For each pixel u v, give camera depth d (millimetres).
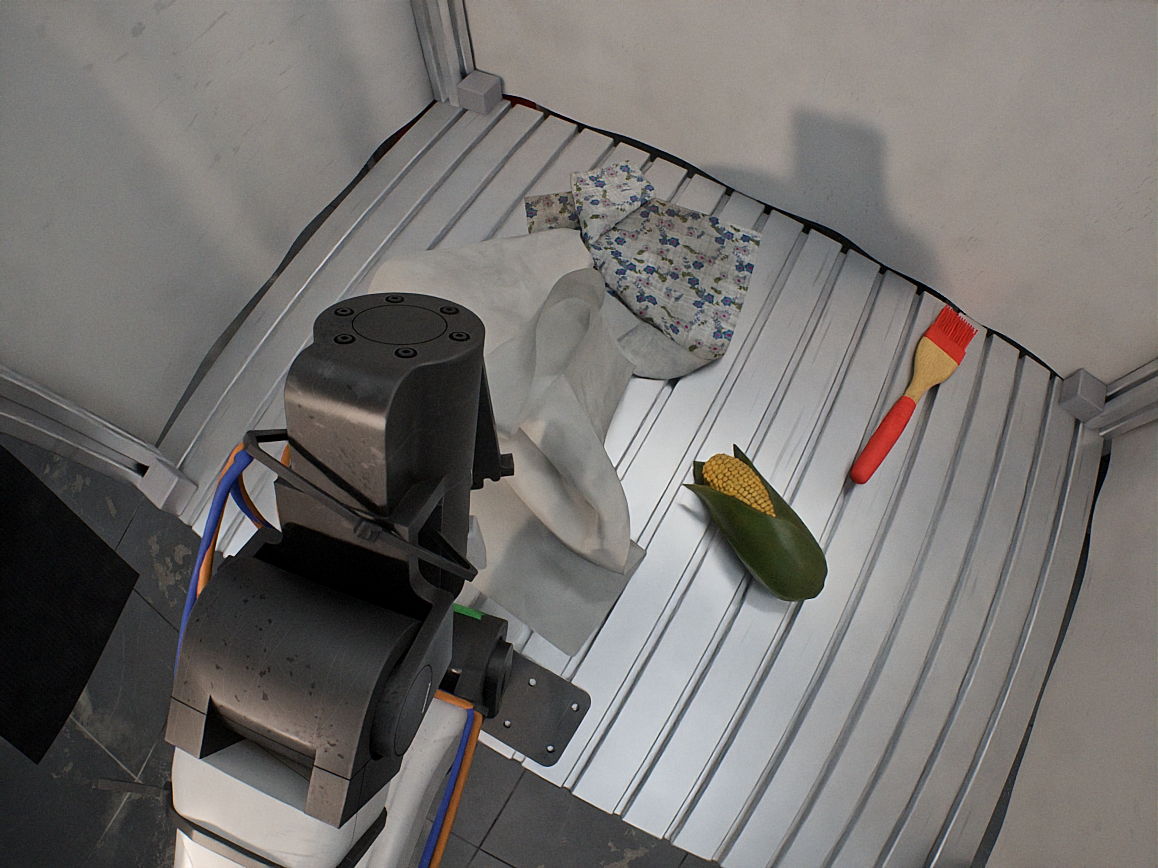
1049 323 529
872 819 438
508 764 1233
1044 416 564
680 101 573
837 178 553
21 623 1286
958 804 440
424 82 648
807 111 494
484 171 643
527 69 632
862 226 588
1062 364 556
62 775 1174
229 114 441
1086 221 406
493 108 674
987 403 558
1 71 283
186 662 157
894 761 454
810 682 480
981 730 458
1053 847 371
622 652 489
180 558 1364
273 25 419
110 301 423
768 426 558
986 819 432
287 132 516
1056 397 562
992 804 436
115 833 1136
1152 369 462
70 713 1221
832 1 382
